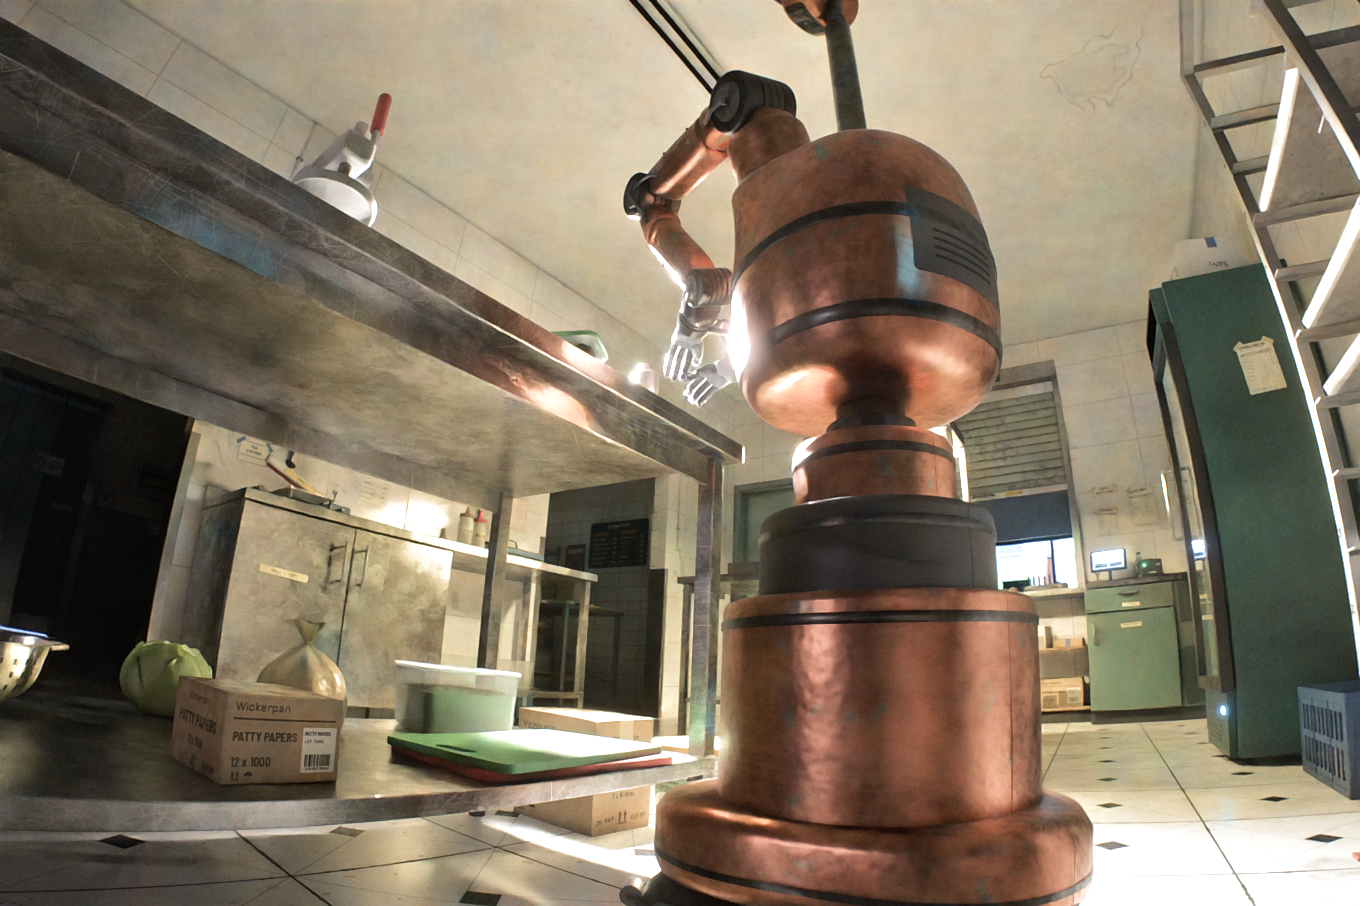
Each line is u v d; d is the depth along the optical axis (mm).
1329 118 574
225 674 1897
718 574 1288
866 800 560
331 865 927
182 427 5218
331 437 1304
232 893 721
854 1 1198
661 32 2503
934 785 554
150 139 484
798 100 2924
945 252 757
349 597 2369
